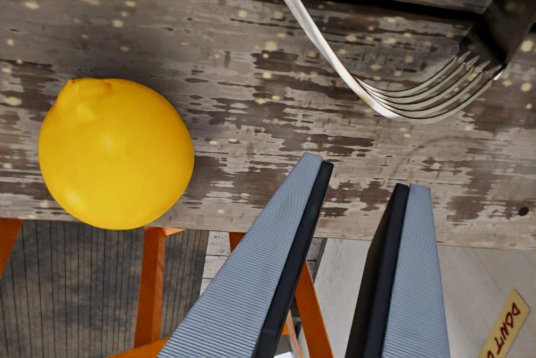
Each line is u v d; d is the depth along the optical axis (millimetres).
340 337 1165
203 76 248
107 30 232
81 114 200
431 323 65
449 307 760
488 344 668
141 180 205
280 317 64
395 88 263
